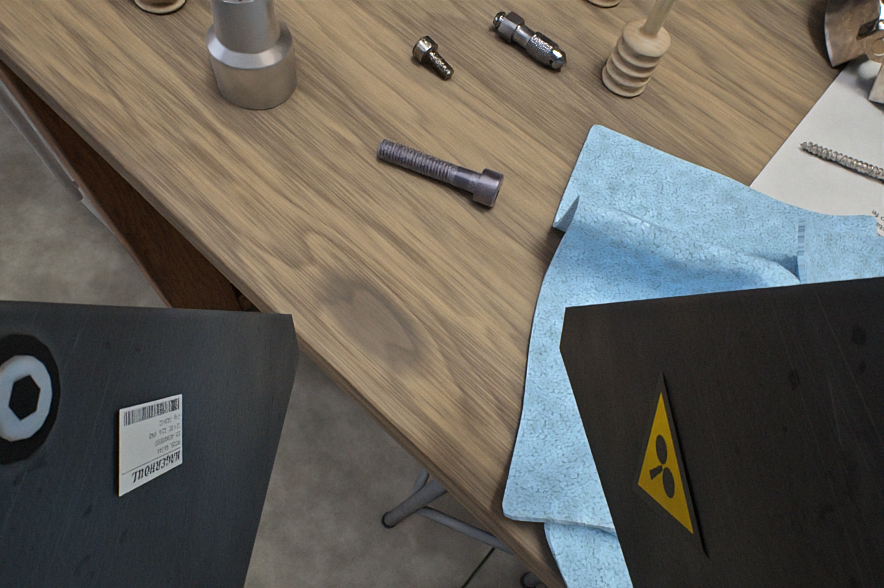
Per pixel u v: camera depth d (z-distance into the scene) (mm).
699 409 59
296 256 196
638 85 245
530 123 237
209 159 207
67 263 1112
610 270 195
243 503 80
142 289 1112
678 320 63
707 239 221
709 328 56
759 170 245
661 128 247
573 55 258
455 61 246
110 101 212
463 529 833
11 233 1121
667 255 178
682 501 62
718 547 55
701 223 224
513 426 182
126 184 569
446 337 192
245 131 215
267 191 205
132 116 210
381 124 225
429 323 193
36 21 222
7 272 1088
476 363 189
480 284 202
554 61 245
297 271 194
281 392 103
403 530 1000
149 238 652
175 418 59
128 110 211
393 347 188
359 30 245
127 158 203
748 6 292
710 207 228
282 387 104
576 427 176
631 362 78
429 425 179
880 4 258
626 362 80
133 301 1100
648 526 73
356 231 204
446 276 201
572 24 267
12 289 1075
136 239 636
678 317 63
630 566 80
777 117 261
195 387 65
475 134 230
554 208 221
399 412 179
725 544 54
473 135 230
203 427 67
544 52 245
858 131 264
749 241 224
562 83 249
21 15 222
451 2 261
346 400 1080
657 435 69
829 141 258
